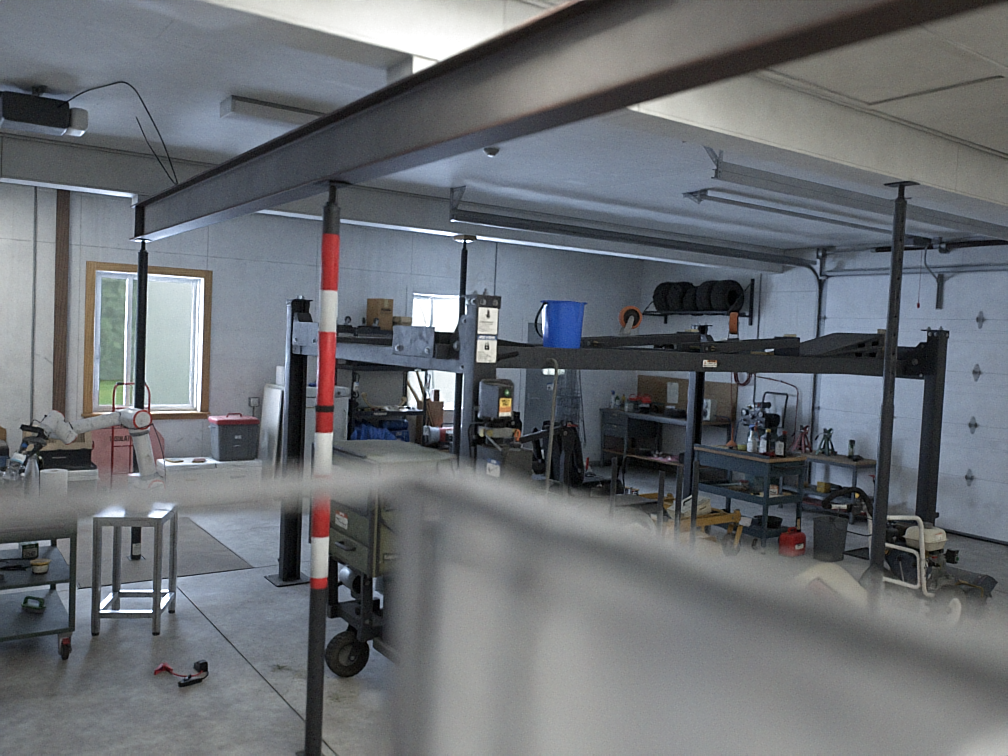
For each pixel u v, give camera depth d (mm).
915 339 9084
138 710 3999
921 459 6513
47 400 8228
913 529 5698
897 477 9237
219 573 6242
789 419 10446
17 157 5805
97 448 8464
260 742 3748
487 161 5988
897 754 354
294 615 5412
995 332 8412
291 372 6028
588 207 7884
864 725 364
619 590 500
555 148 5477
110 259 8467
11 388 8048
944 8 1449
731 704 415
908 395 9142
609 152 5522
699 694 436
